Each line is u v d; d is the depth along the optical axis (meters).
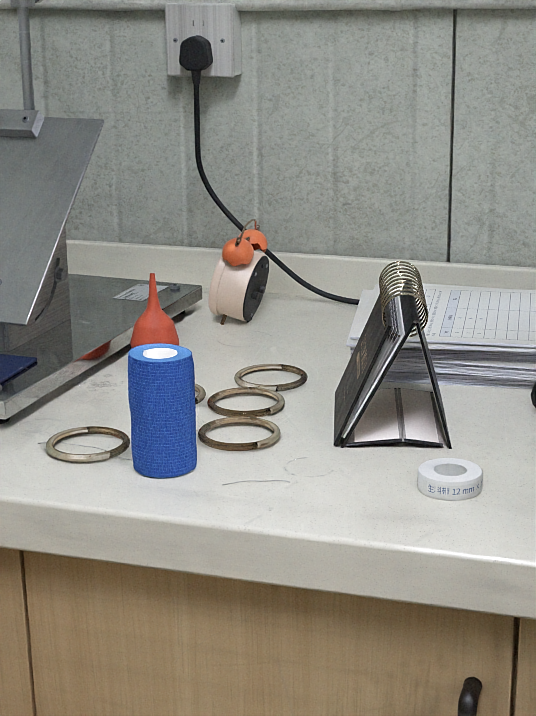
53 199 1.360
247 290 1.489
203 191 1.667
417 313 1.145
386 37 1.541
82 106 1.681
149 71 1.641
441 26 1.518
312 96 1.588
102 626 1.105
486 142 1.543
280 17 1.571
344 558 0.988
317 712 1.067
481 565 0.956
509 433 1.187
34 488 1.081
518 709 1.012
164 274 1.698
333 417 1.232
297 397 1.286
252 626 1.061
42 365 1.294
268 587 1.046
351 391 1.180
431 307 1.413
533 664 0.996
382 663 1.035
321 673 1.055
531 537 0.983
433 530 0.997
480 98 1.530
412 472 1.104
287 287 1.653
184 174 1.668
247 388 1.290
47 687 1.142
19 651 1.140
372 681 1.043
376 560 0.981
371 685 1.044
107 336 1.385
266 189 1.641
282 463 1.127
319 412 1.245
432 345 1.298
